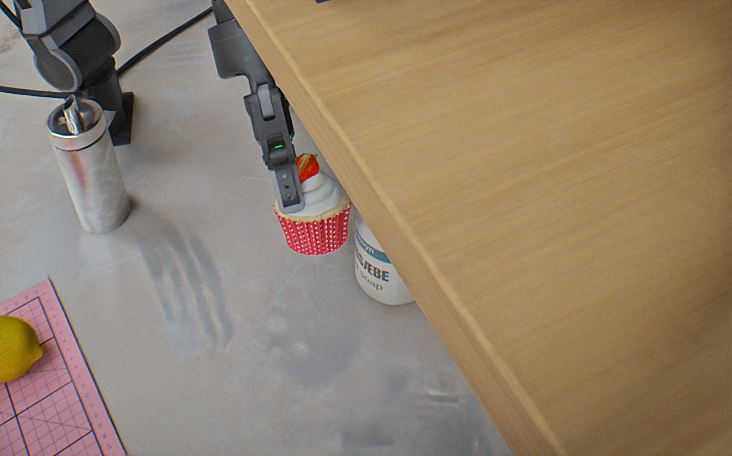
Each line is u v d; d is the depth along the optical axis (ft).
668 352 0.441
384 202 0.559
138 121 2.835
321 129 0.667
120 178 2.346
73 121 2.157
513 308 0.472
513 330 0.459
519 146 0.594
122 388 1.934
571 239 0.514
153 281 2.211
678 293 0.474
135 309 2.133
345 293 2.136
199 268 2.241
